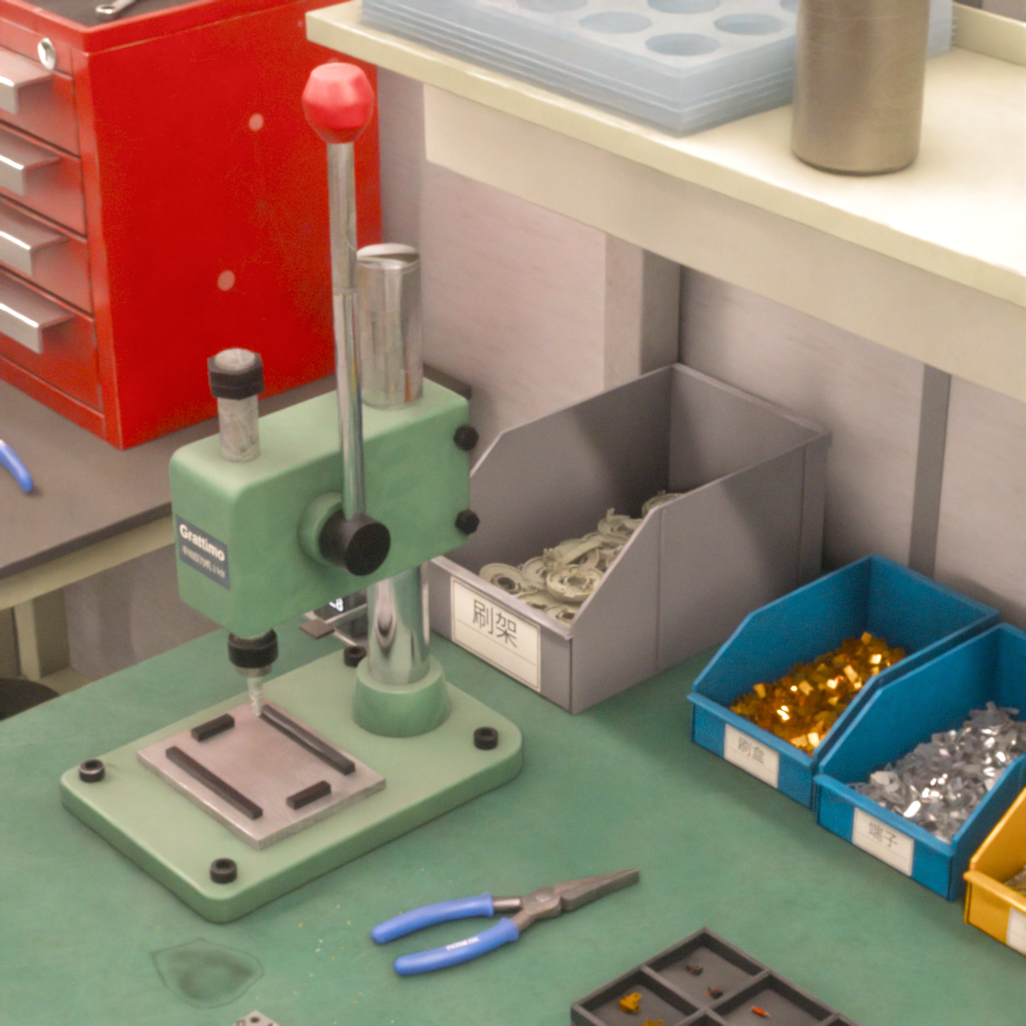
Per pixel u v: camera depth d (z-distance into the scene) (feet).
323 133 4.271
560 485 5.790
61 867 4.868
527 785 5.109
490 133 5.206
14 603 5.950
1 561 5.798
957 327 4.400
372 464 4.779
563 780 5.124
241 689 5.433
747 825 4.983
